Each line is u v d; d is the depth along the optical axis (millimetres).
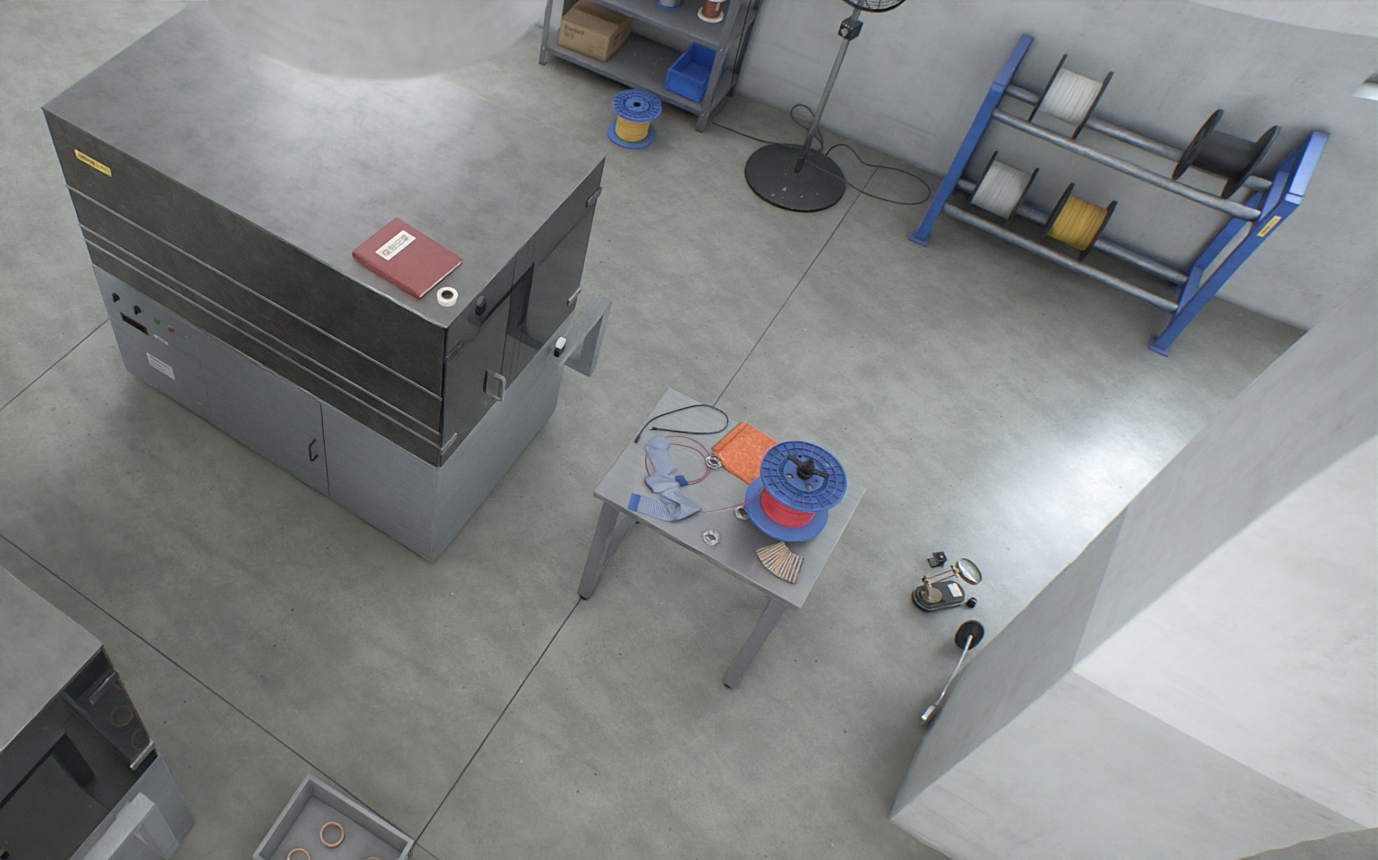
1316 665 2149
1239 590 2130
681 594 4016
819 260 5060
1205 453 2473
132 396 4521
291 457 4139
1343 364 2049
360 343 3267
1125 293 4817
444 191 3264
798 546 3292
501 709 3740
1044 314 4884
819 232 5171
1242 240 4291
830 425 4492
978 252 5111
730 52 5658
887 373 4662
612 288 4935
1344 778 2311
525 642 3890
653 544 4140
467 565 4071
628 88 5803
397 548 4109
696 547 3283
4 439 4380
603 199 5287
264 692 3763
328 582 4019
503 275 4046
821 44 5328
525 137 3418
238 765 3611
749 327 4806
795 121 5651
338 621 3926
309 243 3124
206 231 3367
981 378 4655
